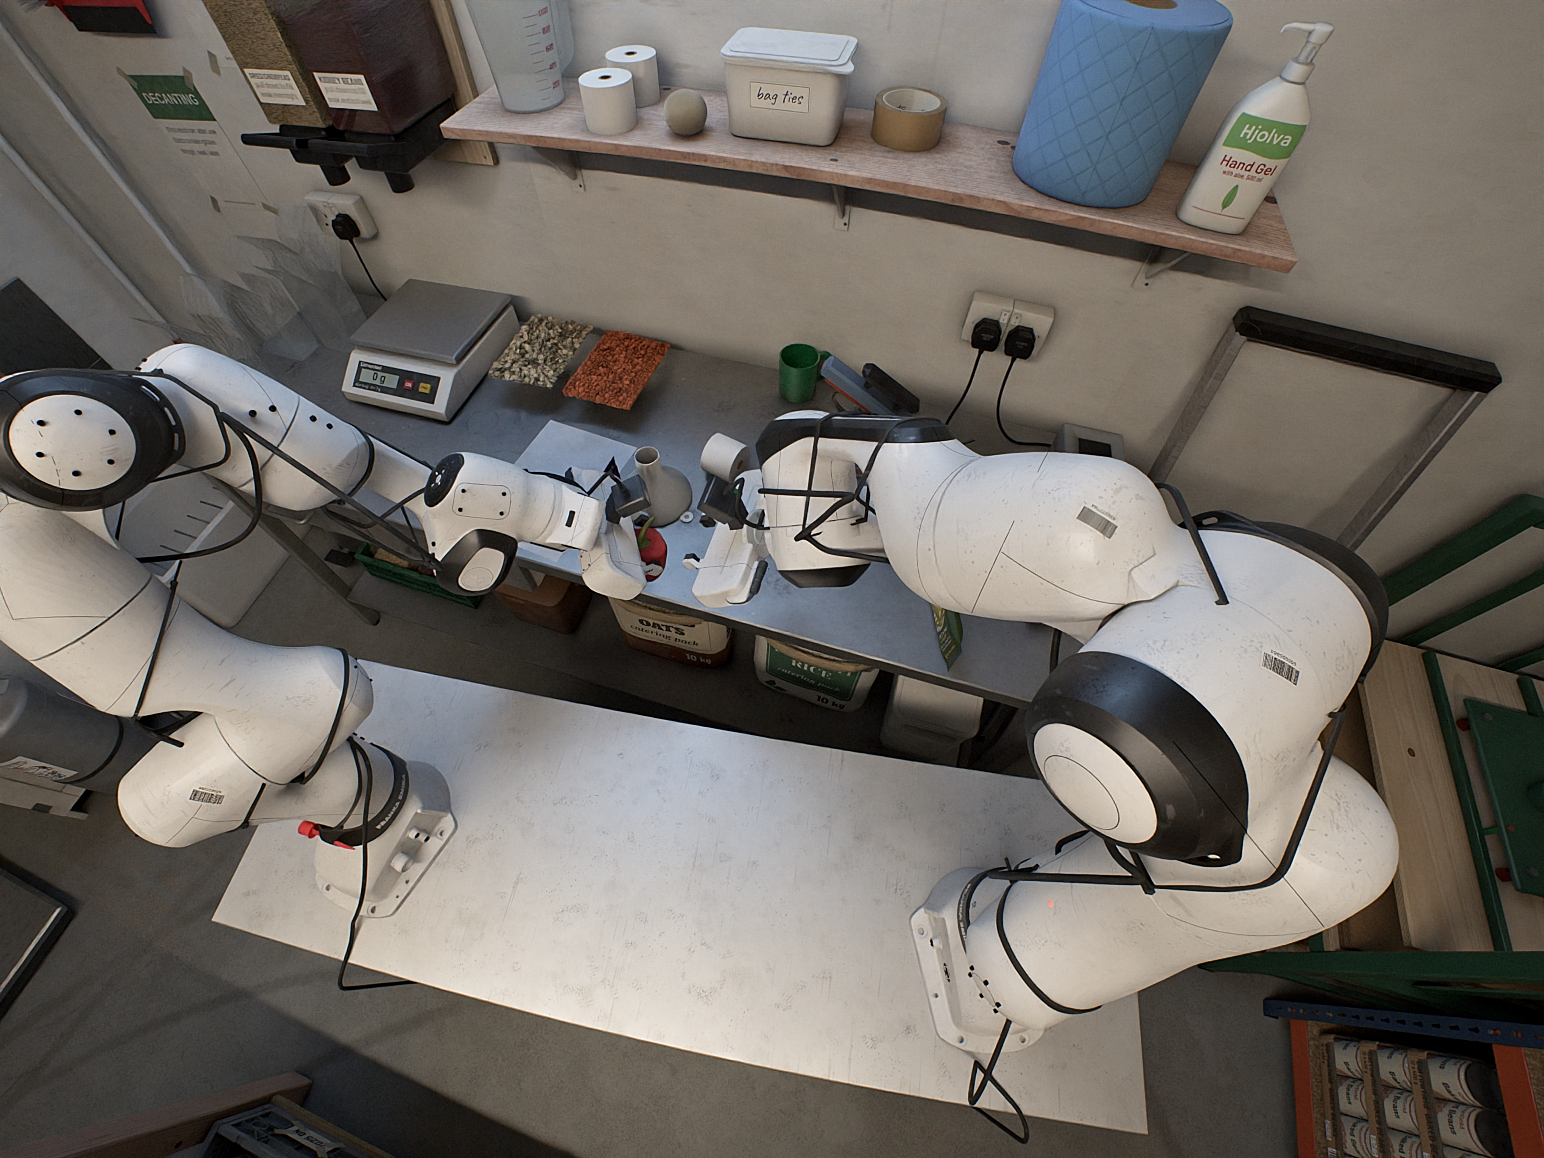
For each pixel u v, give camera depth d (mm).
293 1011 1468
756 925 812
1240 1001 1454
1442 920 1032
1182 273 943
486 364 1346
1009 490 346
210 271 1694
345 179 1078
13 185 1519
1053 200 756
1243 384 1057
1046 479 331
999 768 1323
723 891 835
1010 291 1068
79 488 407
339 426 608
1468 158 705
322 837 747
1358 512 1074
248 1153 1143
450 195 1252
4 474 379
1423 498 1109
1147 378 1114
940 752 1520
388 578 1881
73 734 1388
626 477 1165
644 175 1098
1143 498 312
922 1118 1355
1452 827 1116
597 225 1216
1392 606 1355
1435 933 1022
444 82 1002
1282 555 302
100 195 1557
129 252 1731
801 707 1689
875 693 1707
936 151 824
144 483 449
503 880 842
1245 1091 1356
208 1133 1086
